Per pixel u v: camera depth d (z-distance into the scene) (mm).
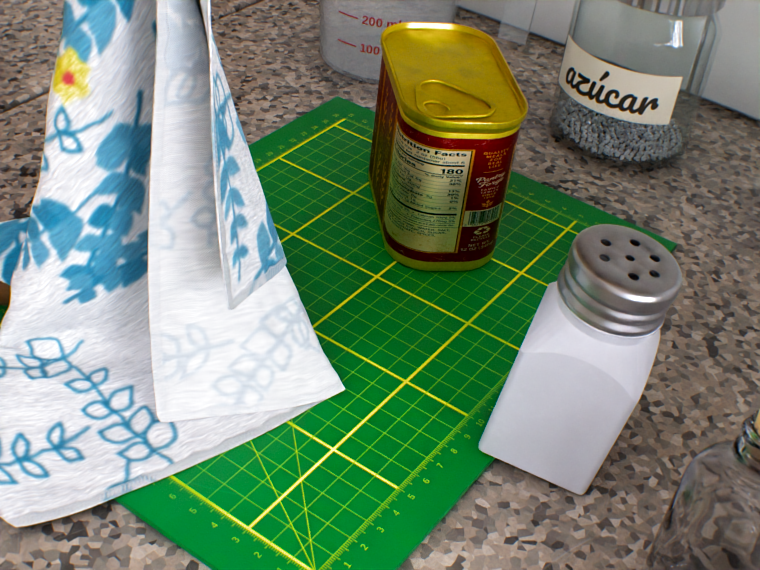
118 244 382
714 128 640
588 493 391
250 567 347
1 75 609
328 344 441
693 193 574
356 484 381
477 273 490
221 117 342
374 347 442
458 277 486
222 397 396
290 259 485
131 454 380
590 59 558
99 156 356
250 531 359
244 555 351
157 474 374
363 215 520
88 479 369
